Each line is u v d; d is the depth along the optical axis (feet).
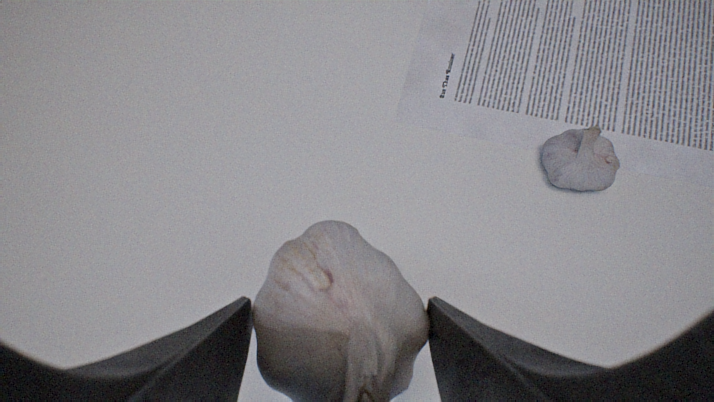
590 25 1.548
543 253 1.328
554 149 1.303
